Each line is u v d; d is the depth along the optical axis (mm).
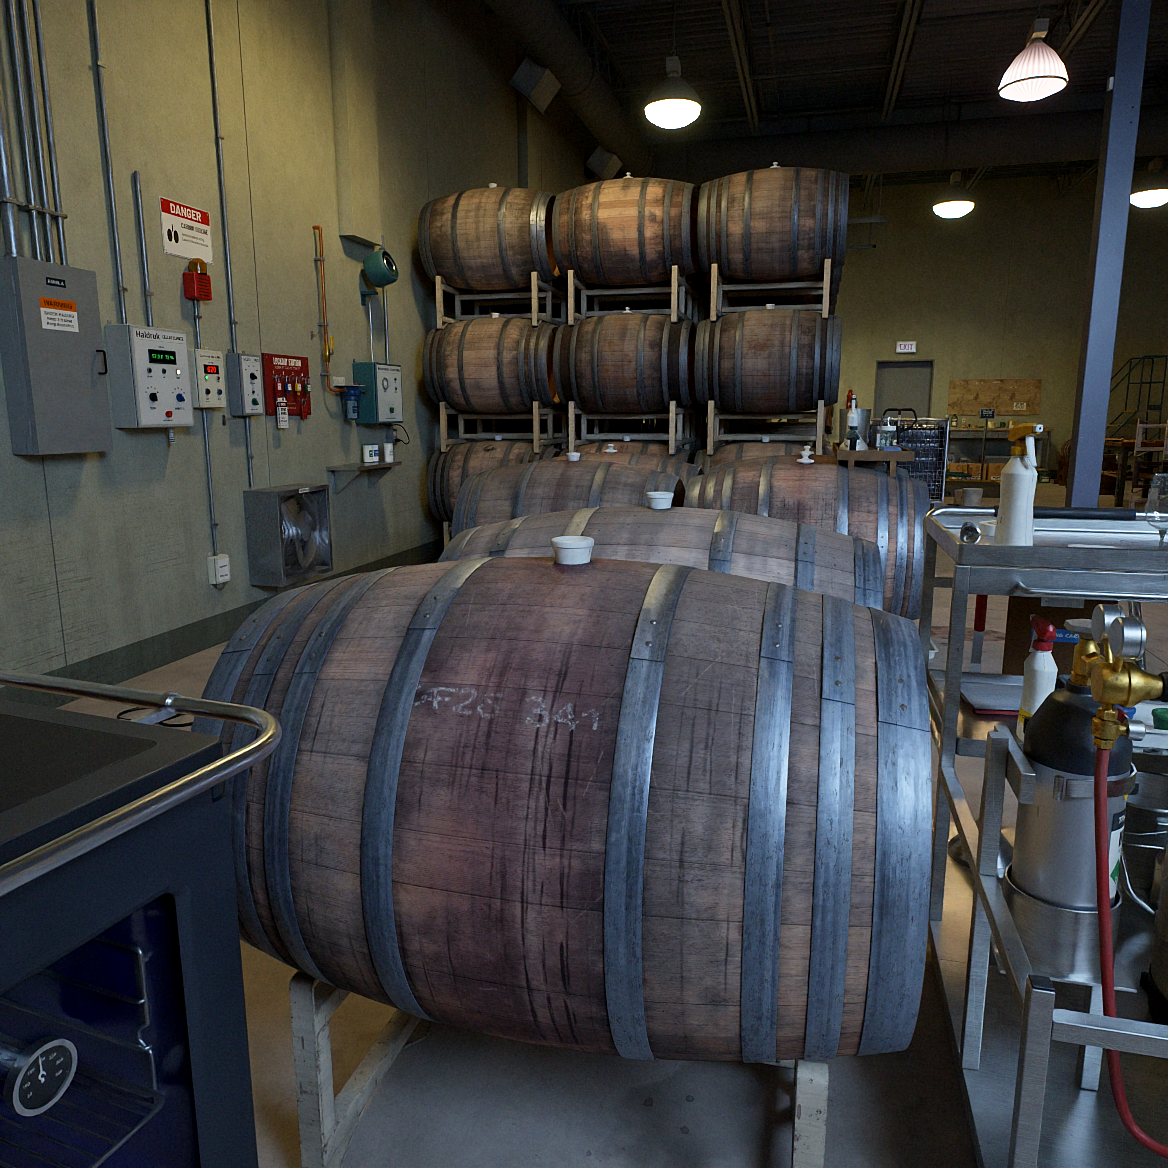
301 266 5147
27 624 3443
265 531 4719
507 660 1068
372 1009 1777
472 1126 1485
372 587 1257
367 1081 1469
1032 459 1584
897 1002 972
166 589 4182
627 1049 1071
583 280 6212
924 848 942
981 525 1919
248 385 4581
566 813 977
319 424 5410
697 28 8955
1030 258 14885
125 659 3949
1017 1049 1384
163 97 4021
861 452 3485
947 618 5108
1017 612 2045
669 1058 1100
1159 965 1422
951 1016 1460
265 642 1220
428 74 6660
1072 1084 1312
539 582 1180
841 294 15739
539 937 990
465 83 7342
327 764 1073
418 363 6714
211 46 4292
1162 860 1700
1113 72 5024
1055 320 14956
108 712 3538
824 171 5601
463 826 1002
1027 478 1594
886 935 943
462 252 6127
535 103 7740
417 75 6483
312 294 5272
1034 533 1933
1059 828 1199
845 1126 1484
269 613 1277
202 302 4336
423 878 1017
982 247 15038
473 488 3816
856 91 10719
